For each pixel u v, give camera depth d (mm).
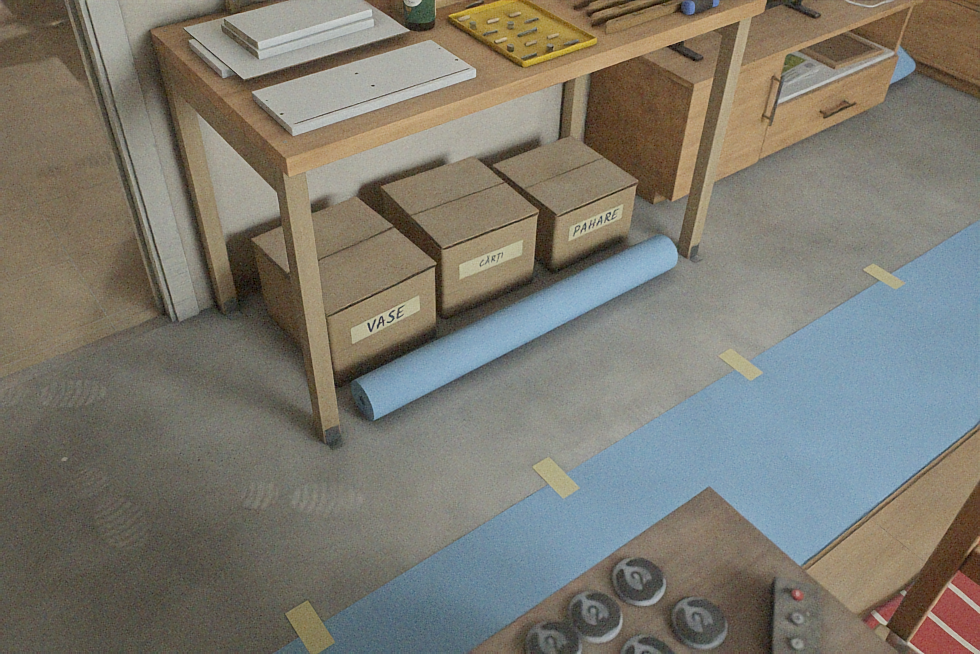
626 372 2240
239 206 2263
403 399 2079
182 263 2241
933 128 3198
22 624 1697
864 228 2728
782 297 2473
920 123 3222
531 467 2007
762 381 2225
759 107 2724
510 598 1760
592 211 2468
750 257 2606
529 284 2489
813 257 2613
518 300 2437
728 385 2212
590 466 2011
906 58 3425
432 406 2138
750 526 996
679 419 2123
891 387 2220
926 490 1974
